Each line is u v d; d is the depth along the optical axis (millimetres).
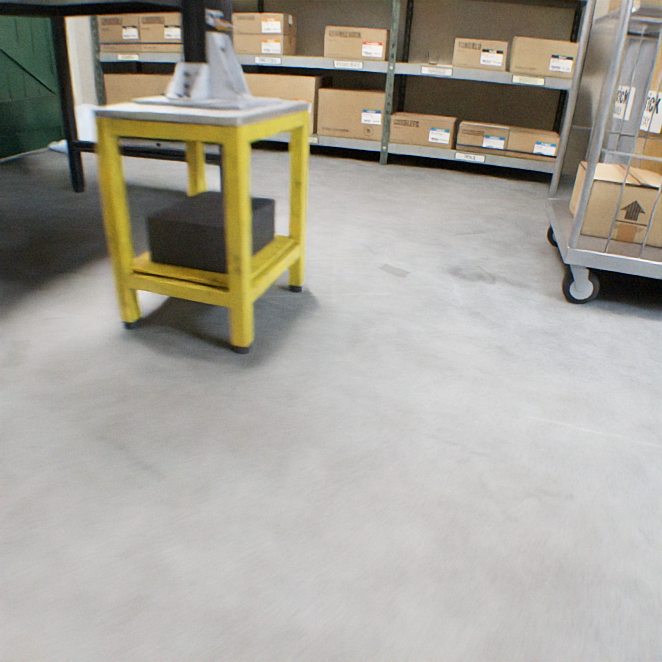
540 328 1247
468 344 1159
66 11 1794
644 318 1331
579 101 2908
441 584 619
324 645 543
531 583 621
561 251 1369
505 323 1261
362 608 586
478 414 932
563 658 532
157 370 1002
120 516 682
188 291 1039
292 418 897
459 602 597
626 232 1361
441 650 542
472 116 3125
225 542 659
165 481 747
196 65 969
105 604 565
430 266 1572
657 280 1589
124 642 526
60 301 1239
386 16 3002
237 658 523
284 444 837
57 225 1751
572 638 553
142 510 695
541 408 956
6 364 984
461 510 729
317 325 1202
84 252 1535
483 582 622
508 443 864
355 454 825
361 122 2891
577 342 1193
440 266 1577
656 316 1346
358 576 625
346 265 1541
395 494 752
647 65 2020
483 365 1083
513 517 719
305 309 1271
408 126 2828
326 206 2103
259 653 530
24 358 1008
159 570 613
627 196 1321
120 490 724
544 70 2515
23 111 2767
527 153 2706
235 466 785
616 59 1076
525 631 563
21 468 743
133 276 1065
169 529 671
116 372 987
